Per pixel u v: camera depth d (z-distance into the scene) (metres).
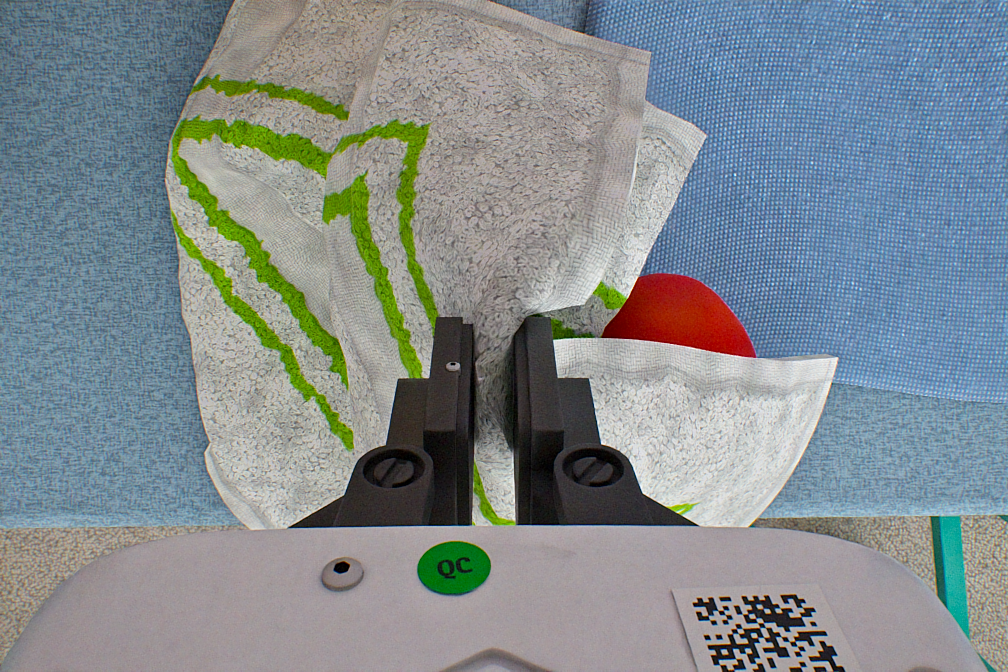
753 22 0.277
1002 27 0.278
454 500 0.134
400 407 0.154
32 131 0.281
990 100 0.281
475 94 0.201
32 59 0.278
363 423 0.223
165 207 0.285
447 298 0.181
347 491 0.126
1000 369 0.295
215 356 0.278
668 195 0.221
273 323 0.282
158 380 0.295
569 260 0.166
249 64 0.247
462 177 0.185
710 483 0.237
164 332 0.292
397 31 0.215
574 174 0.180
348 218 0.200
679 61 0.278
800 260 0.289
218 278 0.274
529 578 0.091
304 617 0.086
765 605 0.088
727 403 0.226
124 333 0.292
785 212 0.287
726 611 0.087
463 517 0.145
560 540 0.096
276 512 0.297
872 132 0.283
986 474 0.303
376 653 0.082
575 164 0.184
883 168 0.285
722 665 0.081
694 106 0.280
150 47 0.277
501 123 0.194
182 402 0.296
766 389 0.235
